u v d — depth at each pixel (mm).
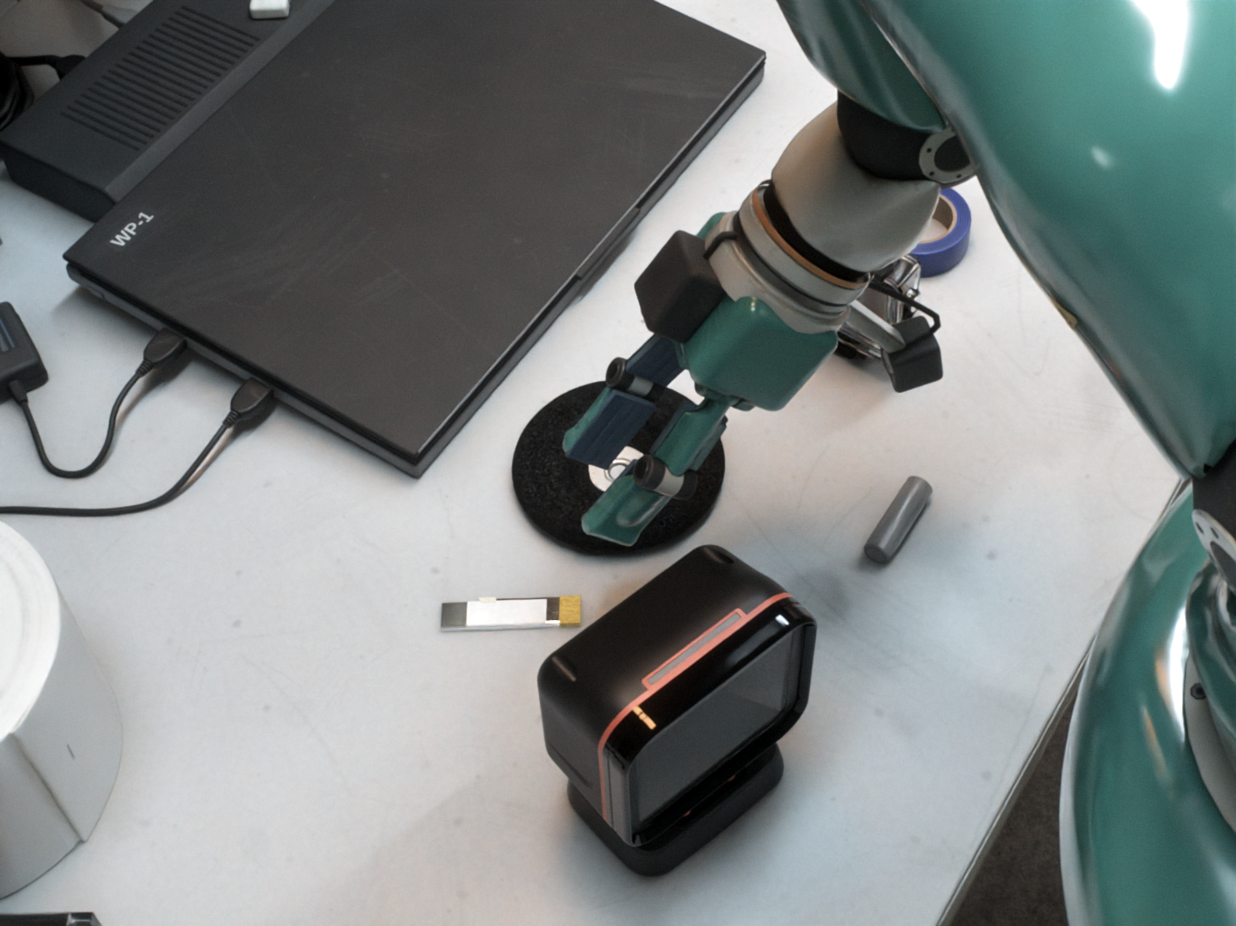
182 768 908
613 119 1117
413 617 951
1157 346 464
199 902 867
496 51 1147
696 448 849
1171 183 447
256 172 1090
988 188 493
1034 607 934
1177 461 483
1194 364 459
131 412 1041
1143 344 468
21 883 872
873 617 936
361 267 1052
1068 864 652
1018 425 1000
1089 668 675
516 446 998
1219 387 457
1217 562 501
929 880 853
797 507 977
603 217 1074
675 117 1118
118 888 873
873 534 950
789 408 1016
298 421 1030
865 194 775
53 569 981
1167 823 615
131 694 934
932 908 845
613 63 1142
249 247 1059
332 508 994
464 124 1113
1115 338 475
